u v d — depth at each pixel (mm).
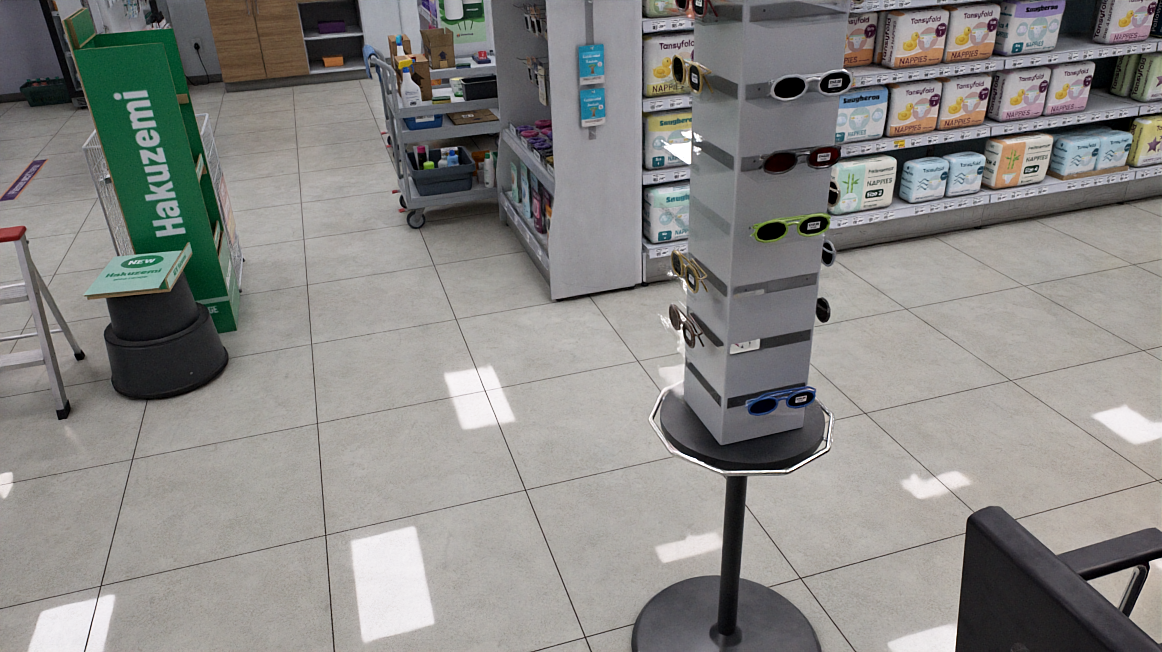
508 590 2248
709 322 1575
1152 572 2218
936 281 3766
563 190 3483
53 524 2551
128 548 2447
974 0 3732
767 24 1216
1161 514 2408
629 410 2968
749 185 1385
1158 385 2980
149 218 3300
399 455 2789
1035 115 4155
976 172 4097
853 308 3572
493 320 3600
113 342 3082
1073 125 4484
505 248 4279
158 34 3337
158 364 3091
